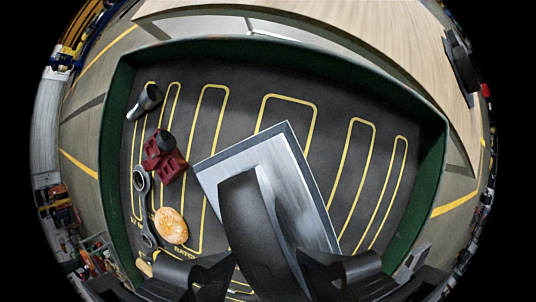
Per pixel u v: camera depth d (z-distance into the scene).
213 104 0.172
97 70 1.275
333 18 0.142
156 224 0.175
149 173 0.180
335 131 0.158
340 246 0.164
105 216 0.158
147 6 0.175
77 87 1.492
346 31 0.142
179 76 0.175
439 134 0.105
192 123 0.176
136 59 0.158
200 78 0.172
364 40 0.139
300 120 0.162
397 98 0.123
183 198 0.183
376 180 0.155
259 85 0.165
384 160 0.152
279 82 0.162
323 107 0.158
